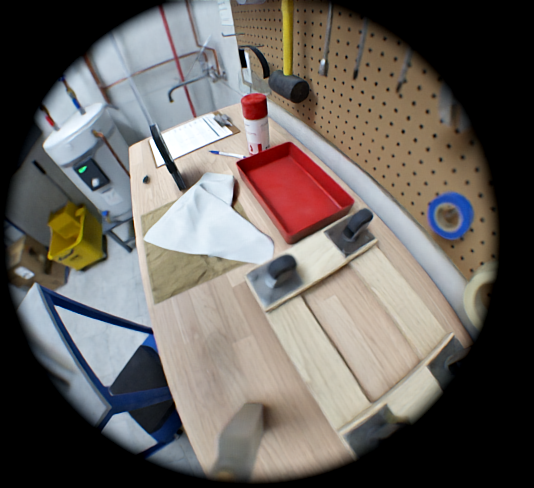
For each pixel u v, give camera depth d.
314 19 0.286
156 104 1.201
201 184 0.497
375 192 0.423
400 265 0.373
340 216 0.433
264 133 0.518
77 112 0.926
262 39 0.466
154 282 0.422
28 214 1.234
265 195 0.507
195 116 1.314
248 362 0.323
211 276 0.414
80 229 1.390
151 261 0.451
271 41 0.439
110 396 0.296
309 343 0.312
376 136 0.327
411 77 0.208
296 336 0.321
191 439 0.258
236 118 0.745
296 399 0.282
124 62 0.863
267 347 0.333
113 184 1.073
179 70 1.035
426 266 0.355
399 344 0.298
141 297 1.319
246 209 0.496
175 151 0.670
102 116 0.867
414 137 0.257
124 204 1.204
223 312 0.375
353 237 0.362
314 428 0.252
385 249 0.396
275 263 0.308
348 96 0.337
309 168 0.515
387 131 0.300
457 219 0.240
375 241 0.372
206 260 0.435
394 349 0.296
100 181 0.989
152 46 0.910
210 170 0.592
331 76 0.345
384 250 0.395
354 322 0.333
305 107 0.477
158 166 0.639
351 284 0.370
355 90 0.314
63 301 0.492
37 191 1.167
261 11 0.392
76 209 1.372
